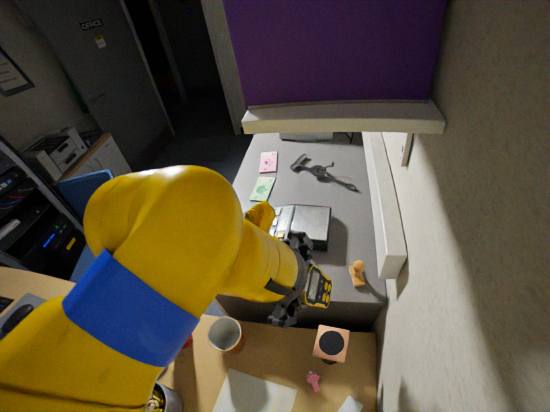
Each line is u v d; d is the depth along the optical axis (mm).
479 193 233
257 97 375
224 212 131
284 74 345
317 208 838
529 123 160
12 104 1646
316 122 347
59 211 1710
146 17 5953
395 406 436
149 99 2783
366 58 314
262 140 1266
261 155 1161
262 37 311
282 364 698
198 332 796
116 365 85
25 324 84
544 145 147
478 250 230
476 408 202
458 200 282
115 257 96
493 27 195
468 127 253
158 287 103
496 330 186
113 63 2200
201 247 120
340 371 661
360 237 793
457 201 285
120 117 2406
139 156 2745
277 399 627
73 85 2048
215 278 132
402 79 326
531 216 158
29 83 1733
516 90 171
